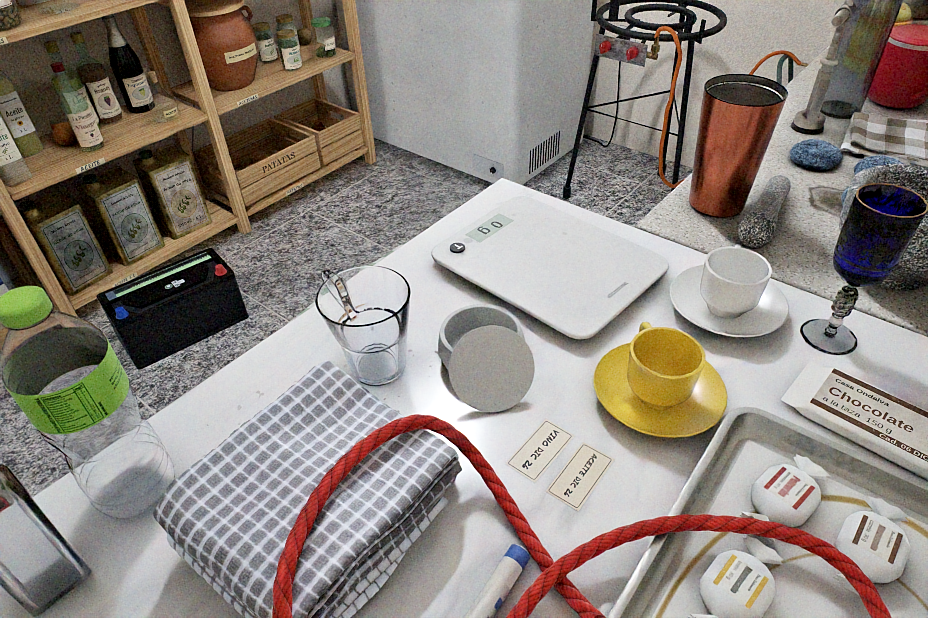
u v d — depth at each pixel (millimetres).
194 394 613
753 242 738
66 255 1983
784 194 798
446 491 525
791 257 740
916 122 931
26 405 419
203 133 2467
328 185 2664
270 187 2437
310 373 521
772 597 434
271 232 2421
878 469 504
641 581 443
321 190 2636
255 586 404
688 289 690
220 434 576
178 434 577
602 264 712
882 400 560
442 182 2653
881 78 991
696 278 699
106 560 490
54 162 1887
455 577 471
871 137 918
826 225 785
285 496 446
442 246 747
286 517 434
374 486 456
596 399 592
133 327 1830
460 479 533
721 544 480
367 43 2587
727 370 614
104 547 498
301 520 418
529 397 597
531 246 741
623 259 718
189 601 464
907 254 642
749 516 480
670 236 778
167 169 2129
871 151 895
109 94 2020
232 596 439
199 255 2021
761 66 2301
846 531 466
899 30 969
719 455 533
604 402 567
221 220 2346
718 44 2355
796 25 2164
